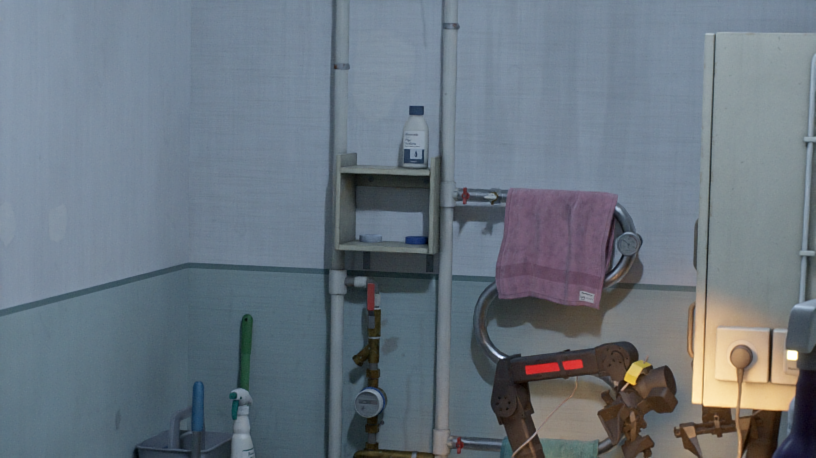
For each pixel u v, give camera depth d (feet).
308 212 15.835
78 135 13.848
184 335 16.109
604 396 12.194
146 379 15.318
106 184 14.380
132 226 14.909
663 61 14.997
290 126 15.815
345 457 15.919
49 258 13.455
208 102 15.980
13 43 12.766
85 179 14.001
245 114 15.906
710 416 12.402
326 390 15.915
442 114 15.198
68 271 13.777
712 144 10.183
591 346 15.319
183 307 16.059
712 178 10.196
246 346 15.960
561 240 15.015
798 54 10.032
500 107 15.355
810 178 10.042
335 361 15.632
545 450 15.156
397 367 15.743
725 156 10.170
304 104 15.769
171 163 15.661
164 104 15.457
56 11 13.399
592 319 15.300
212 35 15.925
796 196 10.093
